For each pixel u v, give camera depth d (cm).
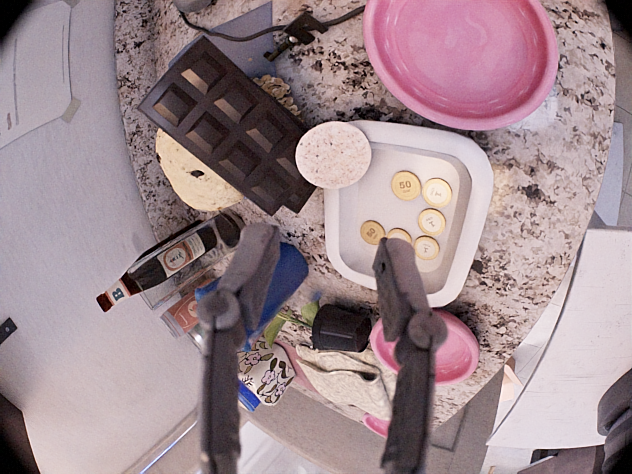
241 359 44.9
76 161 25.3
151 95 11.8
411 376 5.2
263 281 7.4
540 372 21.6
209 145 14.8
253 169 17.1
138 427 41.7
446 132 13.6
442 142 14.1
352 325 26.5
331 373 36.3
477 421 52.9
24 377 17.1
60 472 16.0
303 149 17.0
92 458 27.0
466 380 25.5
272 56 18.5
